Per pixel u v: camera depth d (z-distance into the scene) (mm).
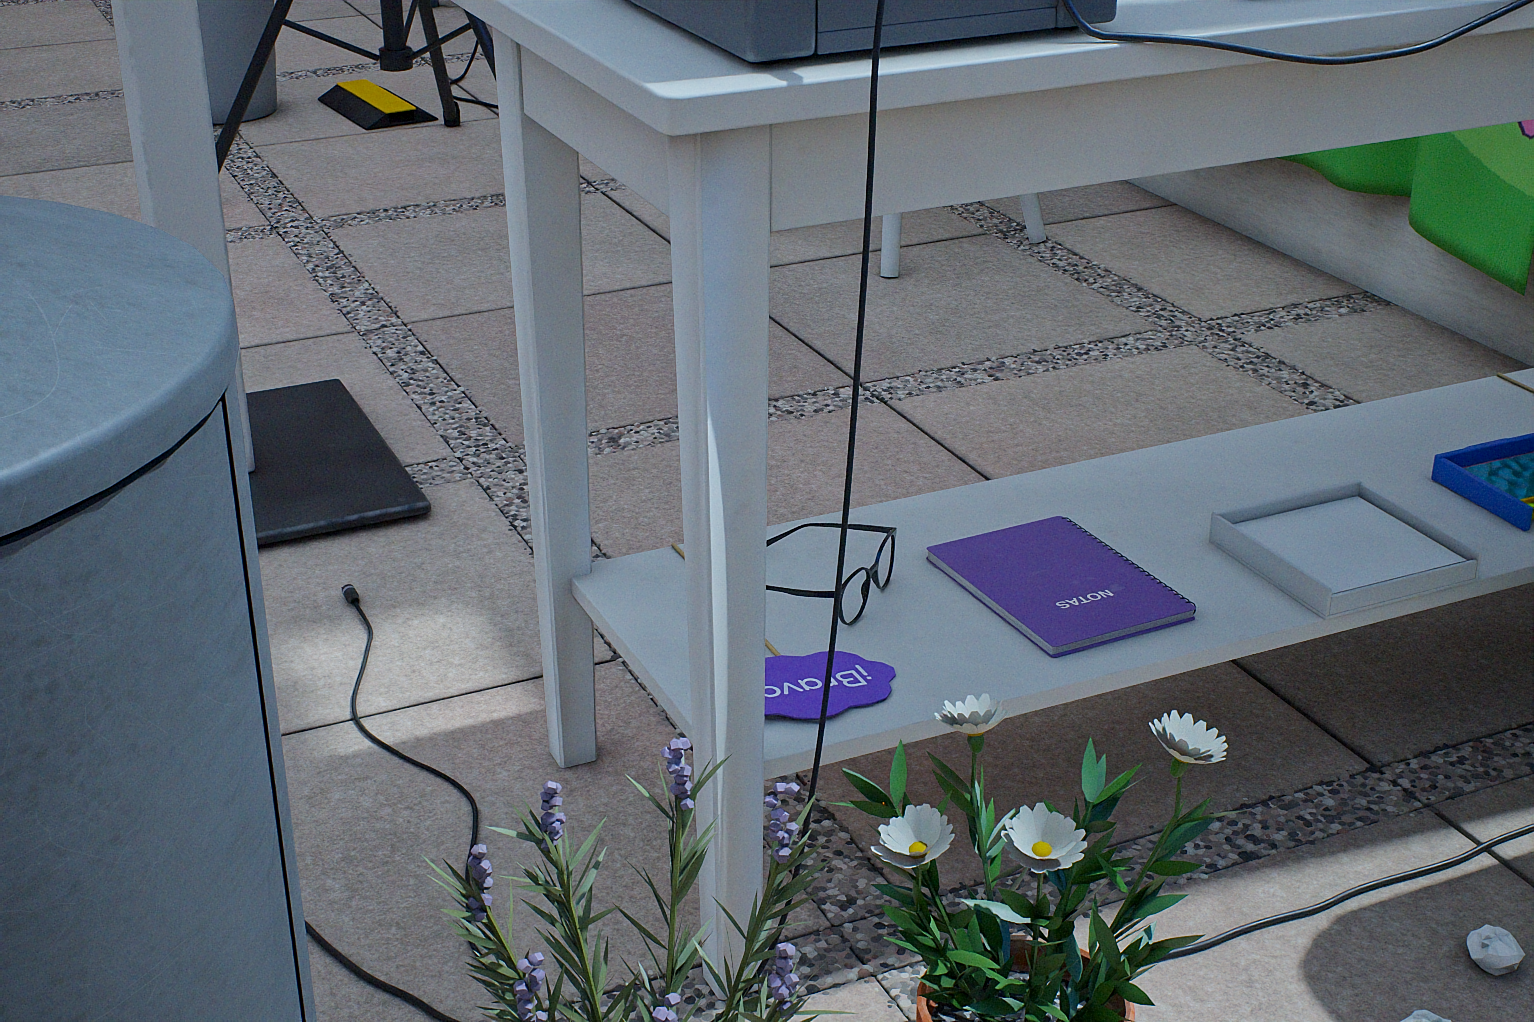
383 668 2112
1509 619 2193
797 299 3119
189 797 789
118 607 731
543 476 1803
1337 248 3183
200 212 2344
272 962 876
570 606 1868
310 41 4721
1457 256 2800
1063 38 1398
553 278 1729
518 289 1752
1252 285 3166
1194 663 1732
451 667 2113
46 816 724
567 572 1852
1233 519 1906
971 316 3048
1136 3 1500
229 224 3471
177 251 865
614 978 1657
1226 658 1746
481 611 2222
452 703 2047
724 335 1385
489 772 1933
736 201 1348
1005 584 1813
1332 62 1443
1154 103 1464
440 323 3031
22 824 717
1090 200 3572
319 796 1898
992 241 3369
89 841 743
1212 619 1778
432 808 1879
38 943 737
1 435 686
